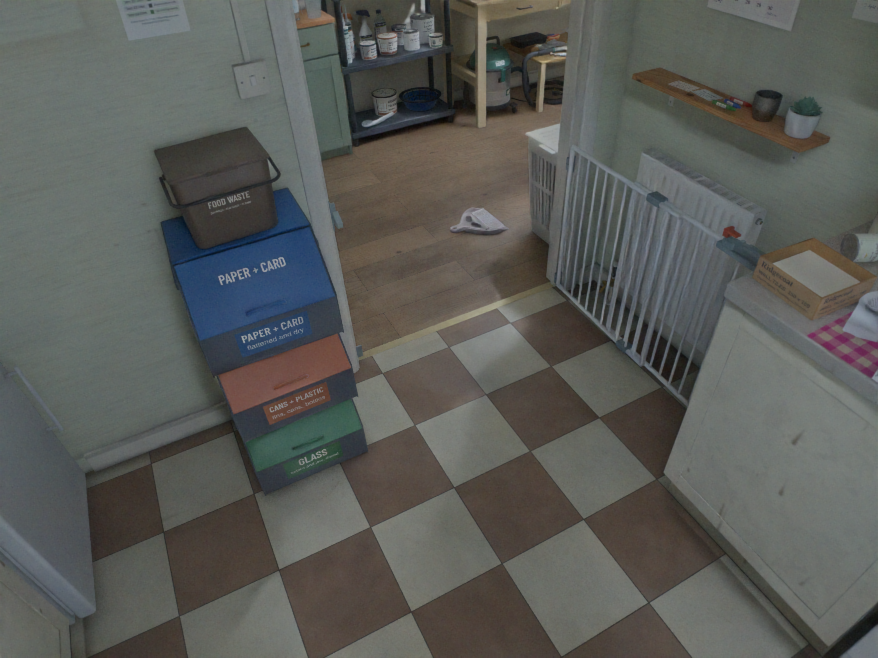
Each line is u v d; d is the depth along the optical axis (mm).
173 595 1739
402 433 2160
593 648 1580
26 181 1465
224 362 1586
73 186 1525
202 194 1452
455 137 4027
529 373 2355
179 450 2145
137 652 1618
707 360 1469
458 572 1760
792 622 1590
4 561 1398
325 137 3737
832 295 1169
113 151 1522
